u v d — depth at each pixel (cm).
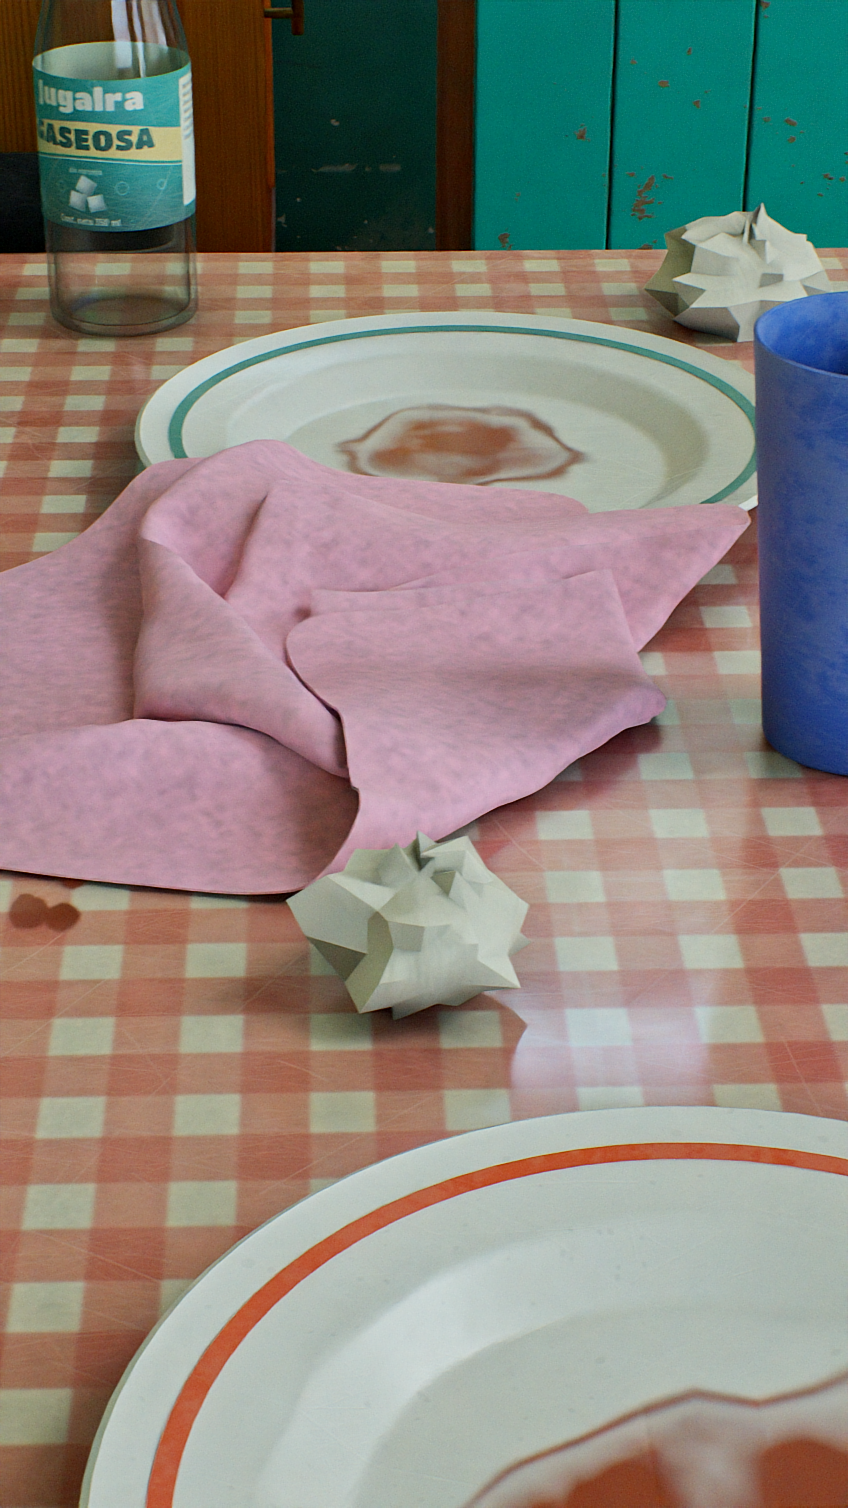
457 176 217.2
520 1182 53.6
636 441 92.8
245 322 105.0
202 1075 59.8
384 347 97.9
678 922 65.6
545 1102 58.9
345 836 69.0
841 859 68.4
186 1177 56.5
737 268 103.0
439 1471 48.2
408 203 348.7
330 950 61.4
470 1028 61.5
